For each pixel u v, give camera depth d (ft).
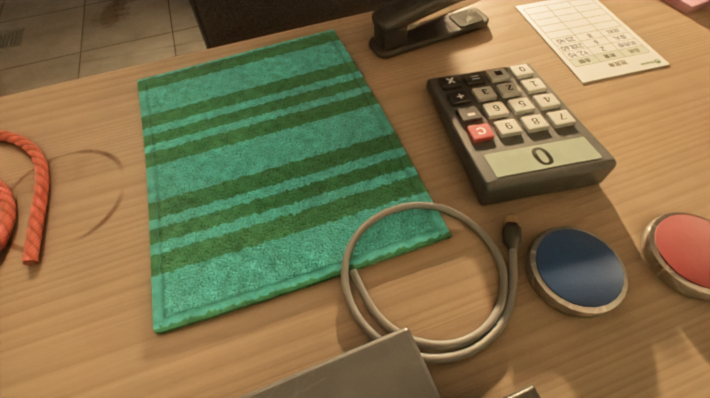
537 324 0.872
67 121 1.278
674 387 0.793
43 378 0.837
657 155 1.130
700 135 1.168
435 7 1.323
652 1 1.573
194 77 1.358
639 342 0.844
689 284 0.873
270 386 0.711
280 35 1.511
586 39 1.438
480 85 1.241
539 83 1.211
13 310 0.923
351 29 1.520
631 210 1.030
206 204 1.062
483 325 0.858
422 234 0.992
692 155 1.127
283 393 0.703
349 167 1.120
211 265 0.960
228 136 1.201
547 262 0.907
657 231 0.944
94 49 5.564
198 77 1.358
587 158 1.011
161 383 0.825
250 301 0.906
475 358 0.836
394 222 1.014
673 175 1.089
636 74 1.329
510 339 0.855
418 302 0.907
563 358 0.830
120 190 1.113
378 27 1.329
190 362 0.847
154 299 0.915
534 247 0.935
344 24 1.540
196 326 0.890
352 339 0.865
